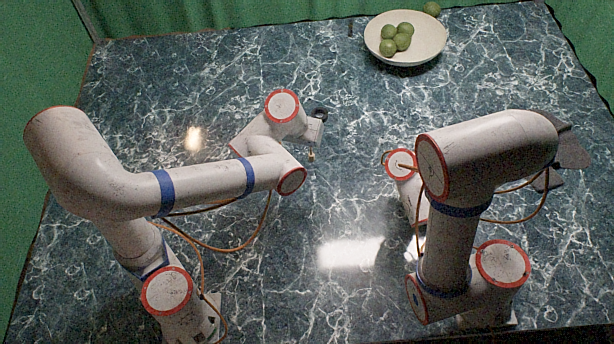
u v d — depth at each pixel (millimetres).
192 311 1088
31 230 1426
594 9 1615
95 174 750
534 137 735
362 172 1494
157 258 1119
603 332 1634
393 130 1585
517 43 1792
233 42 1912
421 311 1055
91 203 746
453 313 1042
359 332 1204
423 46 1800
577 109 1583
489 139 730
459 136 736
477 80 1693
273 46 1880
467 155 722
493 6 1931
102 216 762
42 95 1553
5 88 1371
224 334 1160
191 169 869
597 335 1826
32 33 1527
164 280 1082
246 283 1303
